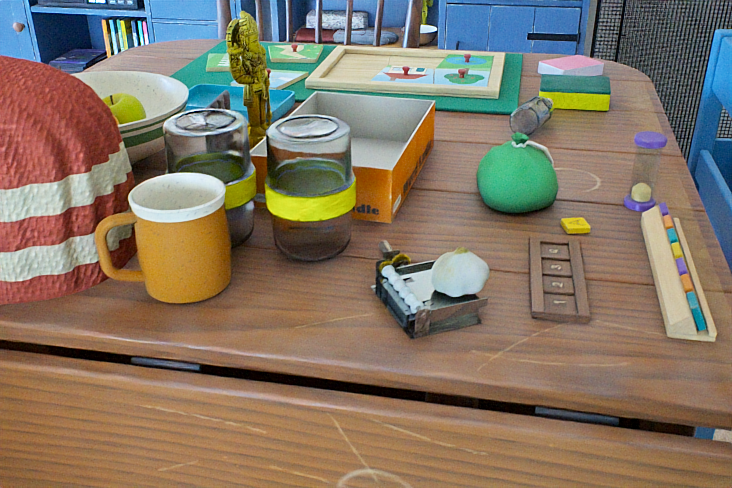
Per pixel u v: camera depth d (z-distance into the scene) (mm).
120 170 726
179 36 2603
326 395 613
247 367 633
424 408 599
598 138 1042
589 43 2722
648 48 2656
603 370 601
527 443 581
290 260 756
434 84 1198
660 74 2687
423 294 671
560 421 585
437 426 591
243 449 644
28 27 2701
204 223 658
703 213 840
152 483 686
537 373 598
